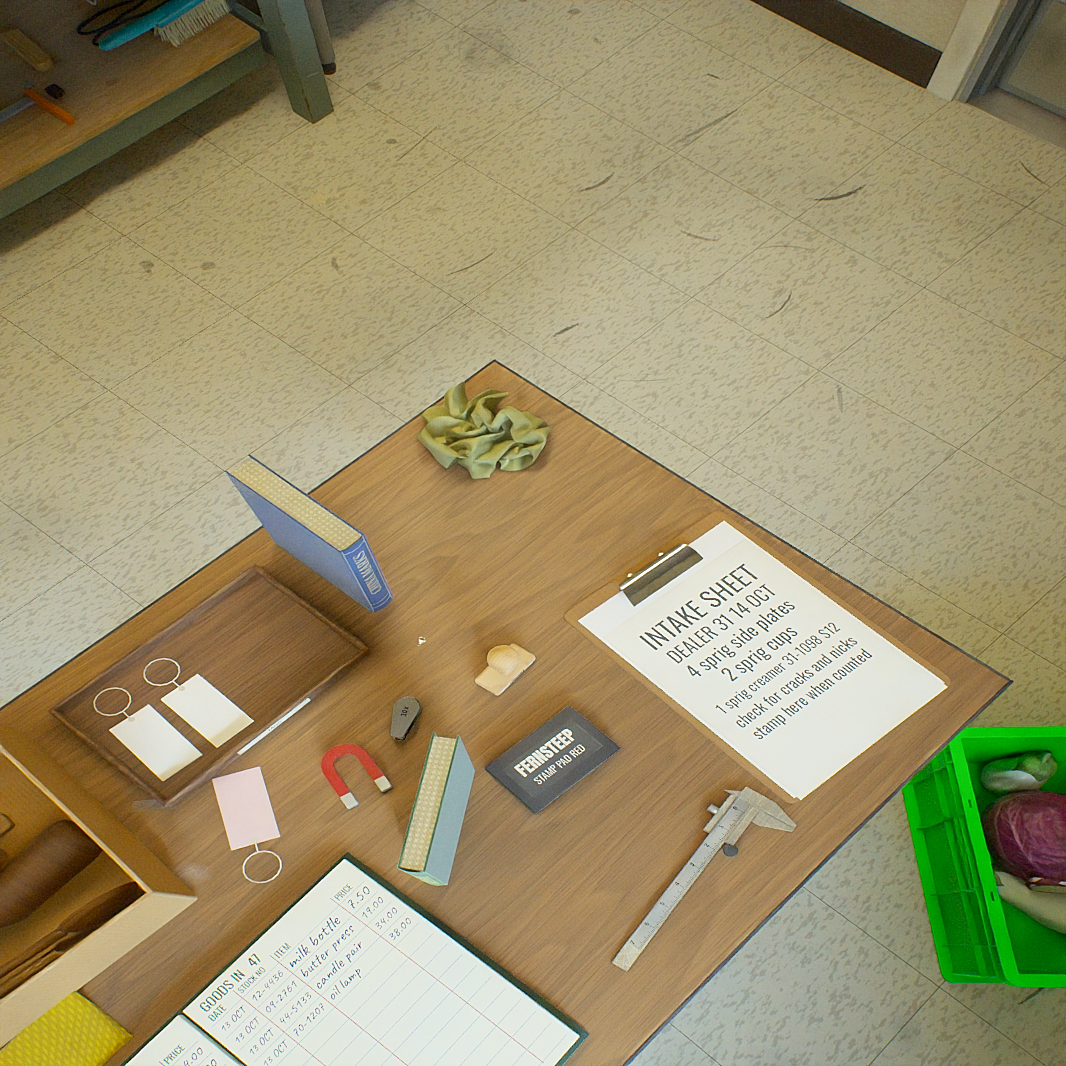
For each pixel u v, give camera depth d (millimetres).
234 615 1281
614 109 2615
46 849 1126
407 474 1361
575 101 2625
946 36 2501
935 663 1255
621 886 1159
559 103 2624
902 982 1837
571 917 1147
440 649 1266
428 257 2449
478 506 1342
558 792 1181
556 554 1314
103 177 2541
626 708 1236
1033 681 2040
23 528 2185
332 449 2253
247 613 1282
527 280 2422
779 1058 1794
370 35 2711
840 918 1876
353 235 2475
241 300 2405
